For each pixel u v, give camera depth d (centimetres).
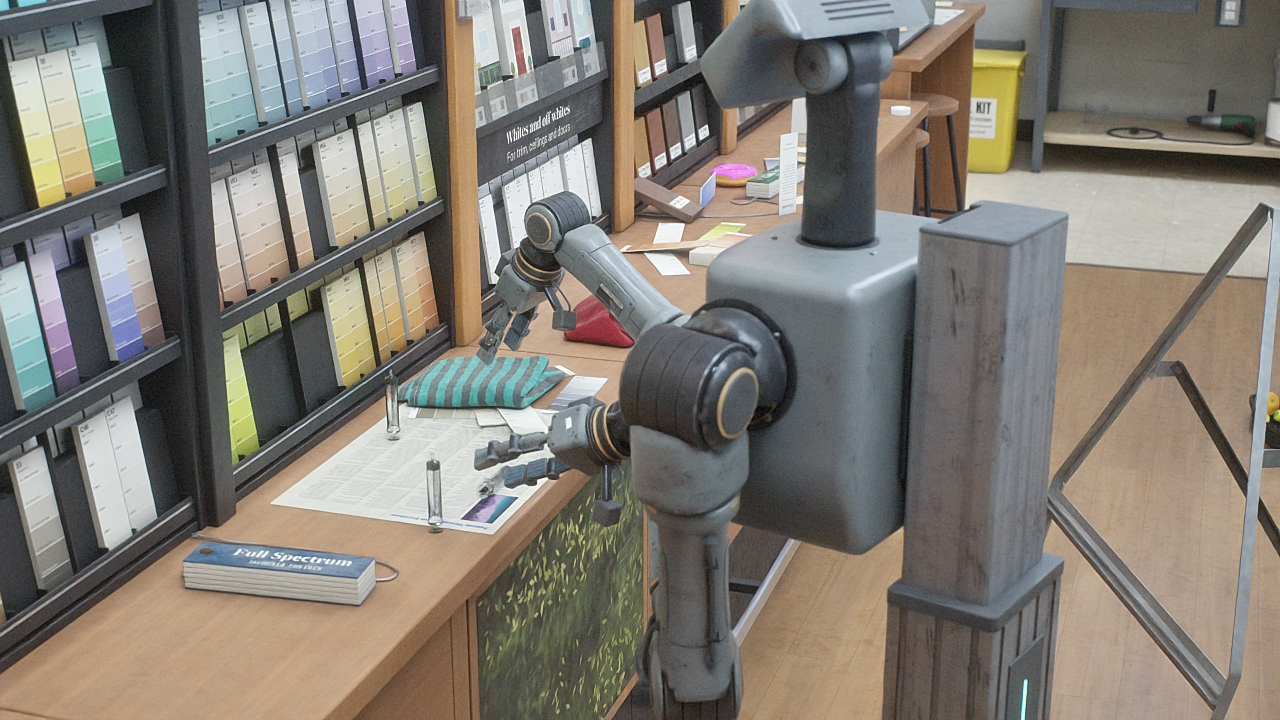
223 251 215.6
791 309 157.3
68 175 183.0
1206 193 727.9
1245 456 448.3
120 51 194.4
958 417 159.4
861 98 162.1
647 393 152.5
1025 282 156.2
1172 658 280.1
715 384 150.4
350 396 246.3
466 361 260.9
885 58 164.0
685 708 168.7
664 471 154.3
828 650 349.9
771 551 377.9
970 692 165.2
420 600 193.3
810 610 366.6
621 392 154.1
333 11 236.9
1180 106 803.0
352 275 250.5
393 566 201.5
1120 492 426.1
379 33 249.7
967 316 156.3
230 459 212.7
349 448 236.3
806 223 167.7
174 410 206.6
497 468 229.6
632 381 153.3
